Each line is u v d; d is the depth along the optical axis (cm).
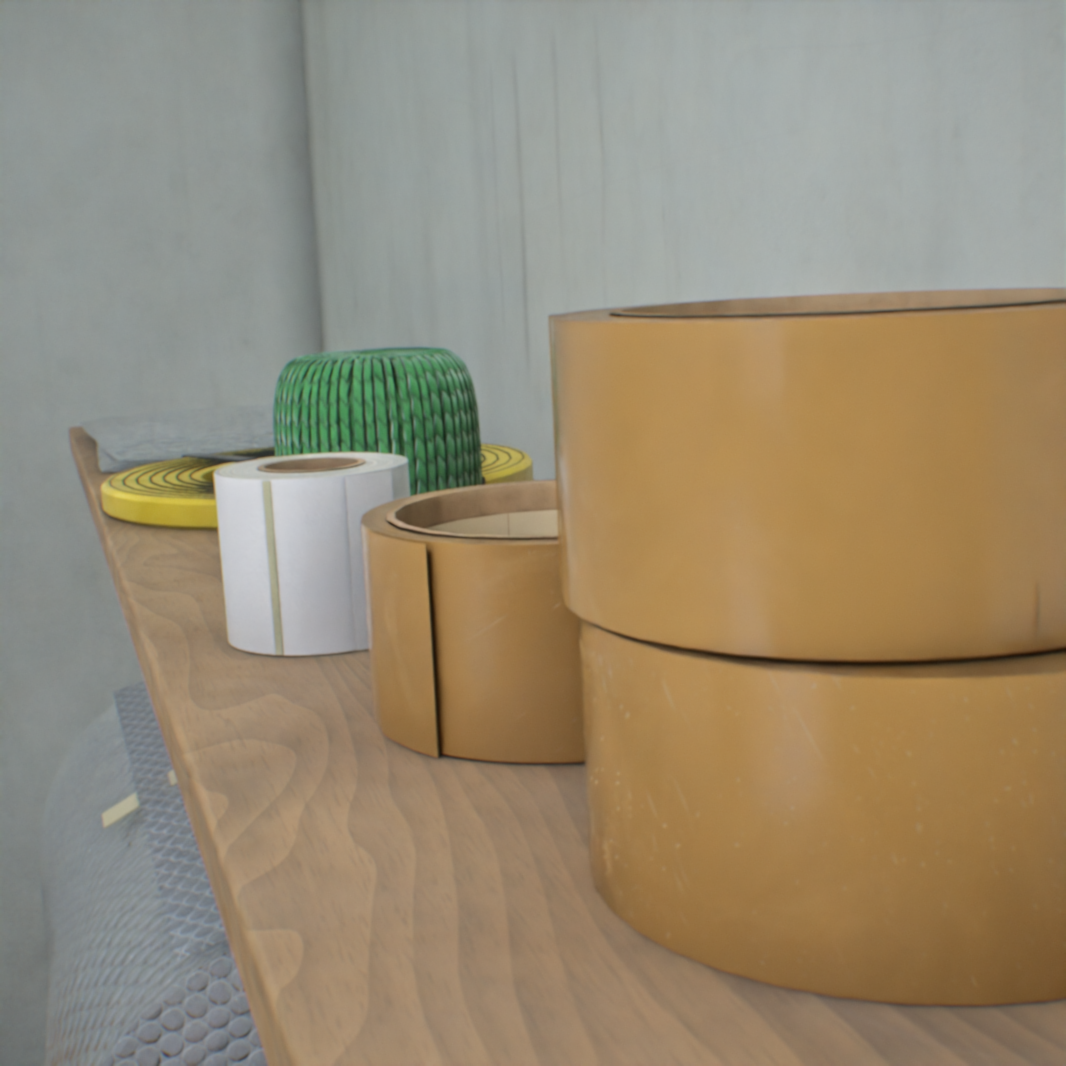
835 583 21.1
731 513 21.5
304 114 146.3
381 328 124.9
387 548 33.3
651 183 69.7
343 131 131.2
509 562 31.6
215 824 29.9
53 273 141.7
